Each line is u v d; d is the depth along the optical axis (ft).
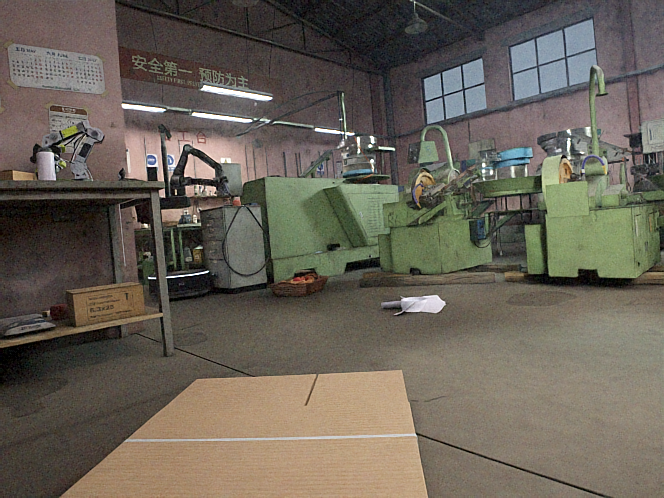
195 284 13.271
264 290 13.877
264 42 29.792
